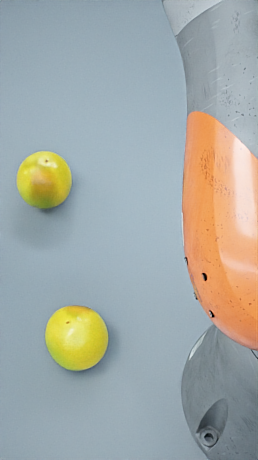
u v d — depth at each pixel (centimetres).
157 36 132.8
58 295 106.6
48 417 97.4
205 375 90.9
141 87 126.7
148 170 117.6
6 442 95.8
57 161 108.7
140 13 135.9
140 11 136.2
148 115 123.4
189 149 66.3
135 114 123.6
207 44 64.5
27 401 98.6
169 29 133.7
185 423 96.6
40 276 108.2
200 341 98.0
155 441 95.4
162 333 103.2
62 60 130.3
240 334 63.6
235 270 61.1
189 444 95.1
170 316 104.5
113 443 95.4
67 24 134.9
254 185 60.7
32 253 110.3
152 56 130.3
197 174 64.2
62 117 123.6
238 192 61.1
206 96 64.4
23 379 100.2
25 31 134.2
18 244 111.1
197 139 64.9
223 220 61.6
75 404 98.2
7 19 135.9
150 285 107.1
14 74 128.9
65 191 109.8
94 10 136.6
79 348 94.4
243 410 84.8
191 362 97.3
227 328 64.3
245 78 62.2
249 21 62.5
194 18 65.2
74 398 98.6
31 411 97.9
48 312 105.2
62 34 133.6
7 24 135.3
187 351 101.7
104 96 125.8
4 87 127.4
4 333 103.7
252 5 62.5
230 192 61.5
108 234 111.7
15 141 121.3
